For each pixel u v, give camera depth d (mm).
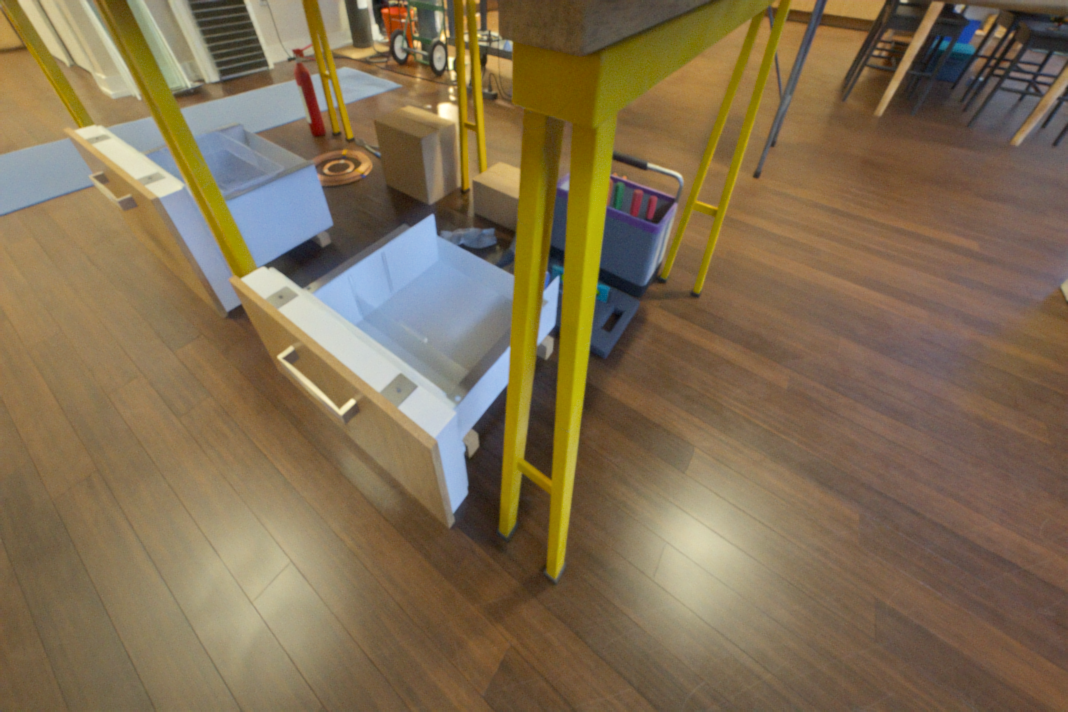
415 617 712
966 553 815
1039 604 758
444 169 1681
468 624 707
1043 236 1677
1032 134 2520
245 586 735
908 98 2914
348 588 739
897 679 675
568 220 315
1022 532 847
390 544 791
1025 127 2327
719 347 1183
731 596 750
